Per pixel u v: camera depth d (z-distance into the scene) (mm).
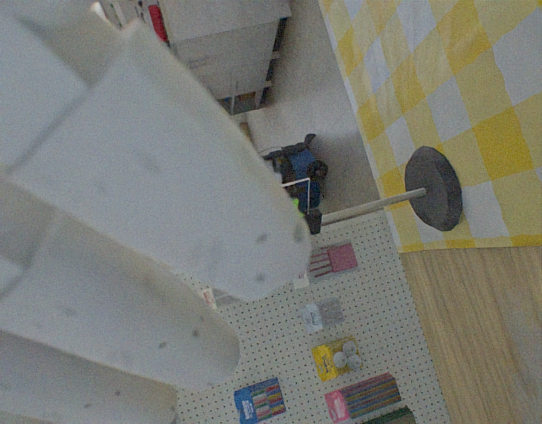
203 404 1437
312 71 2724
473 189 264
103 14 6515
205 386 51
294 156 3018
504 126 224
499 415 304
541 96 195
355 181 2473
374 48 343
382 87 347
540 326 238
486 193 253
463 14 232
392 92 332
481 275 281
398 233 386
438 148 290
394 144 352
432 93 280
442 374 379
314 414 1465
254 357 1474
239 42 2978
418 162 306
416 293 388
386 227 1584
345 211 298
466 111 251
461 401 356
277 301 1508
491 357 294
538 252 225
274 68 3740
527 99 204
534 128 205
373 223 1581
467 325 315
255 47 3120
